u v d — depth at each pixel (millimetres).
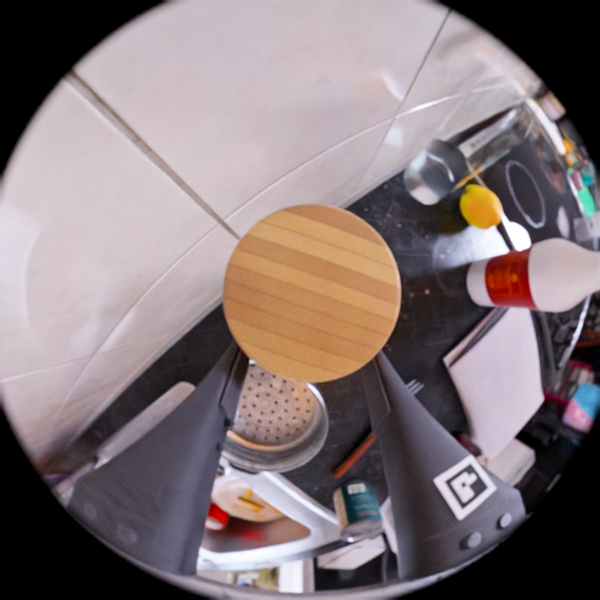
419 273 301
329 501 292
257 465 201
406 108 130
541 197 290
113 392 281
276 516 380
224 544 323
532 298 167
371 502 233
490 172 290
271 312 66
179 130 55
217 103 54
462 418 295
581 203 307
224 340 299
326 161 151
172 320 231
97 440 293
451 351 291
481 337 279
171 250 118
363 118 118
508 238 298
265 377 245
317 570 882
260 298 66
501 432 271
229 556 282
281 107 74
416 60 71
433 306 300
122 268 93
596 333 607
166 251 115
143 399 296
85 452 291
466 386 279
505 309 282
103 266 79
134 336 178
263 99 65
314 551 286
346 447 295
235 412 72
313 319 66
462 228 302
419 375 297
